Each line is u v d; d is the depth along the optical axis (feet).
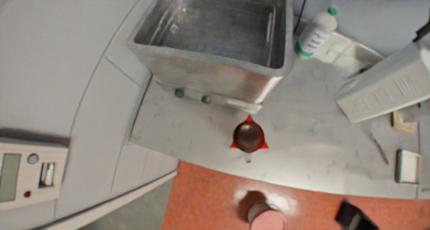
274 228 3.050
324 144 1.466
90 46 0.851
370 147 1.408
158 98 1.677
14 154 0.398
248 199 3.974
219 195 4.042
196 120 1.596
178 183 4.167
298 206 3.816
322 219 3.627
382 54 1.425
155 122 1.608
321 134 1.496
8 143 0.371
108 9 0.875
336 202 3.725
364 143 1.428
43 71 0.564
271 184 4.047
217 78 0.965
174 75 1.098
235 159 1.481
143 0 1.204
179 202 4.022
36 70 0.520
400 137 1.393
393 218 3.207
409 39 0.975
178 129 1.580
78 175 0.953
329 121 1.527
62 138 0.781
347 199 3.705
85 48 0.815
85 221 0.980
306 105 1.587
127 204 4.017
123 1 0.980
